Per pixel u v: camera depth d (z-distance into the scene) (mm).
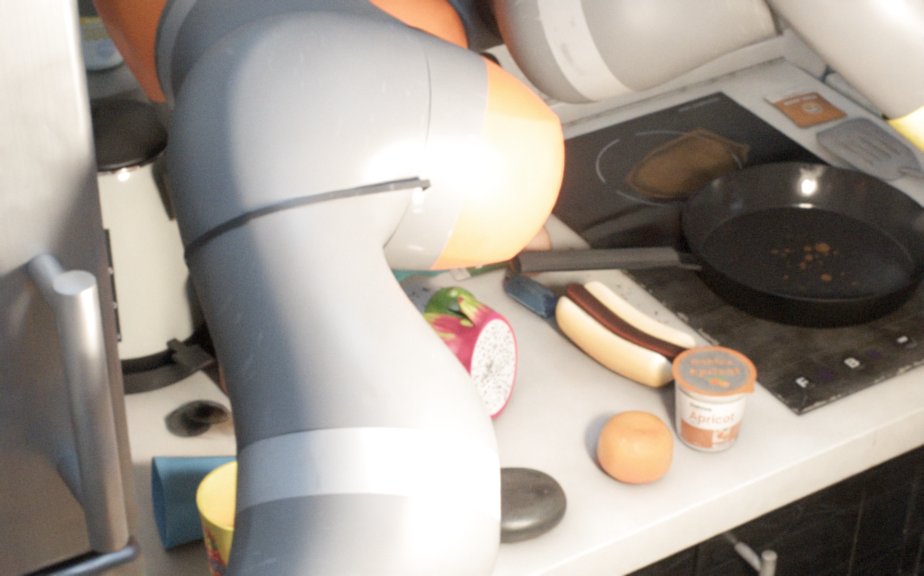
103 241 1023
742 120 2031
